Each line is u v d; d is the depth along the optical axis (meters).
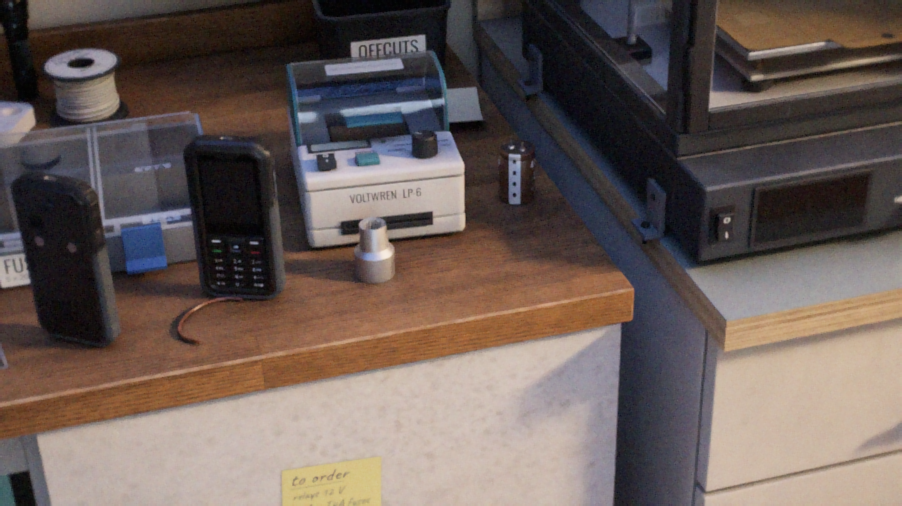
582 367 1.097
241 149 0.995
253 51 1.464
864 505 1.196
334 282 1.080
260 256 1.038
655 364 1.188
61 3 1.406
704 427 1.113
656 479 1.232
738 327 1.030
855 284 1.061
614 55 1.197
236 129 1.309
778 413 1.115
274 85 1.391
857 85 1.087
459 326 1.035
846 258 1.093
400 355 1.033
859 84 1.180
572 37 1.255
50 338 1.024
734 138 1.084
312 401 1.040
